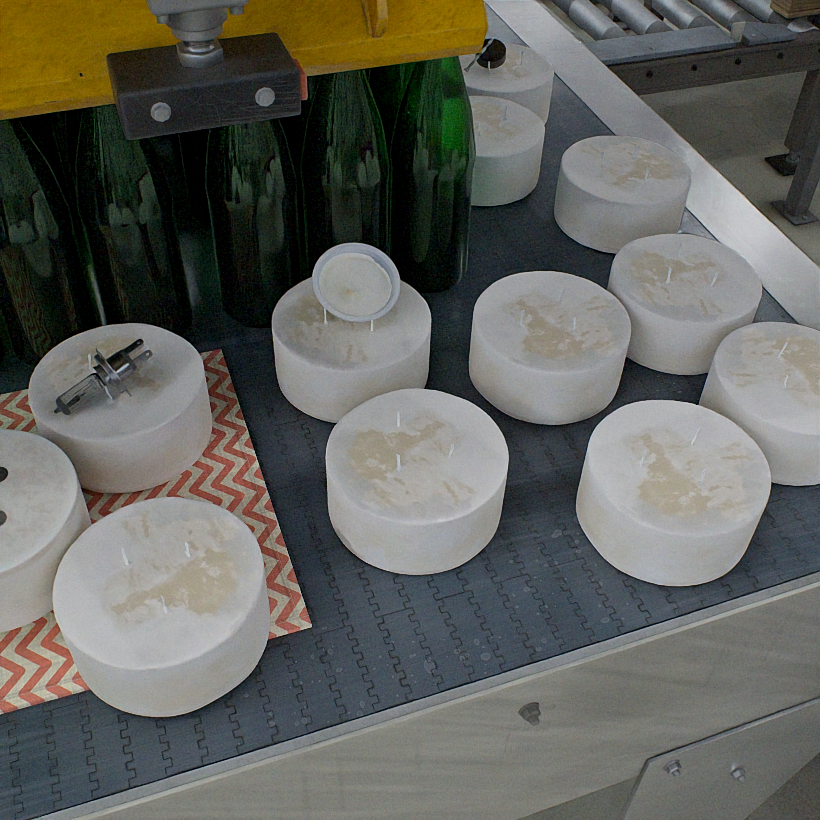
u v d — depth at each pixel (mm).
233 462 876
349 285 894
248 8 619
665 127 1334
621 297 966
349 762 725
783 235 1160
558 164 1257
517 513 849
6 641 741
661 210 1085
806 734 1053
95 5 593
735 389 867
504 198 1178
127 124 548
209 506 750
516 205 1187
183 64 557
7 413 911
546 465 890
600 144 1161
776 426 836
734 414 864
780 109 3784
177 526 737
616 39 2981
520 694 745
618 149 1155
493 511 793
